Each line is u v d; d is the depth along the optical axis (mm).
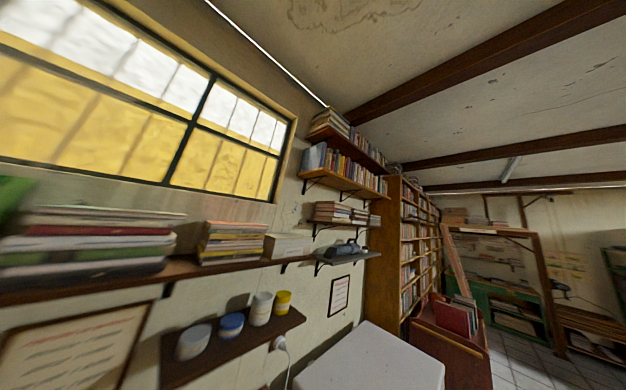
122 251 361
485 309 2563
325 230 1166
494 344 2082
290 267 918
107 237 349
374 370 841
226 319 573
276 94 945
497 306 2542
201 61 720
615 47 738
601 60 795
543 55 797
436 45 798
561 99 1032
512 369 1712
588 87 937
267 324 622
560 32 618
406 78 988
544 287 2174
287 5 700
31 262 286
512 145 1557
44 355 379
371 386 756
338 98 1200
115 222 360
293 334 896
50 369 382
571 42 735
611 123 1191
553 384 1578
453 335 1060
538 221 2778
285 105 988
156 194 545
